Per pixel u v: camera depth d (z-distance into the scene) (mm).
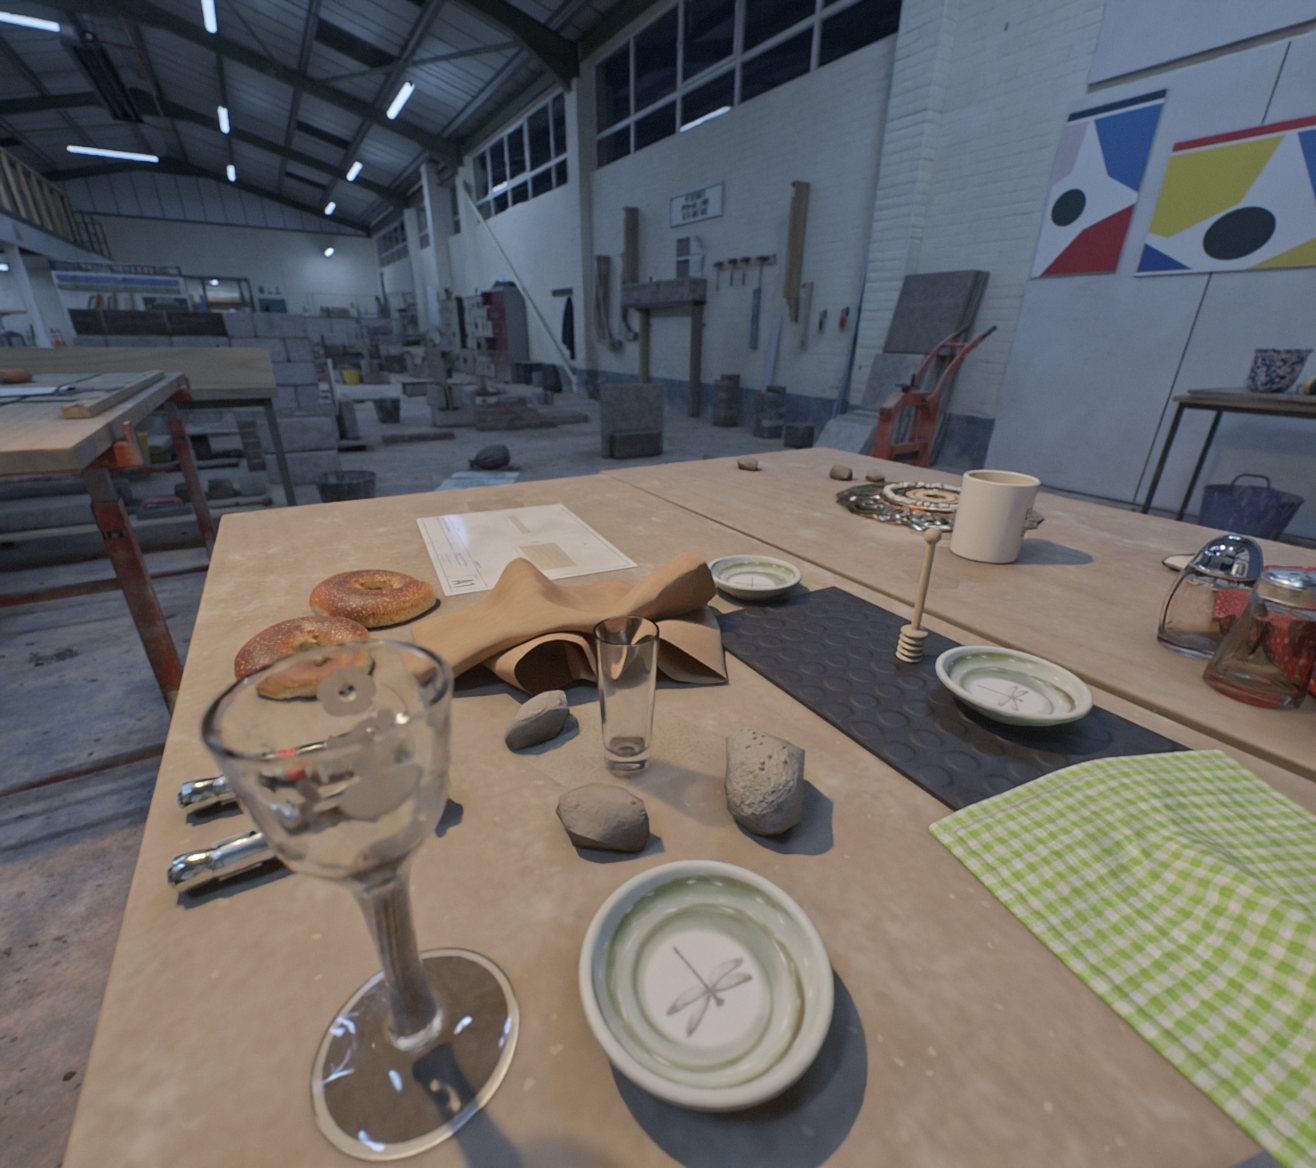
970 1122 204
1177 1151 197
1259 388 2759
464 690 443
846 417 4800
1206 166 3345
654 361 8506
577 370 10266
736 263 6678
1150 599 620
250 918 270
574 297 9811
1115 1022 234
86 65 11481
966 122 4388
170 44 12004
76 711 1675
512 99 10537
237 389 2697
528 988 243
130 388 1463
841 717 413
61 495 2728
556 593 527
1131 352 3812
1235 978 248
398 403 6864
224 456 5001
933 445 4942
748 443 5999
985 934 268
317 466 4126
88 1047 897
